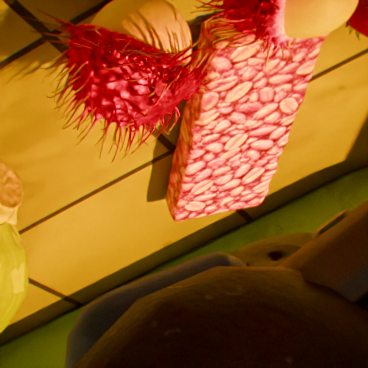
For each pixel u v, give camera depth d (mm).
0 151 343
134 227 432
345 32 347
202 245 471
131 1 270
